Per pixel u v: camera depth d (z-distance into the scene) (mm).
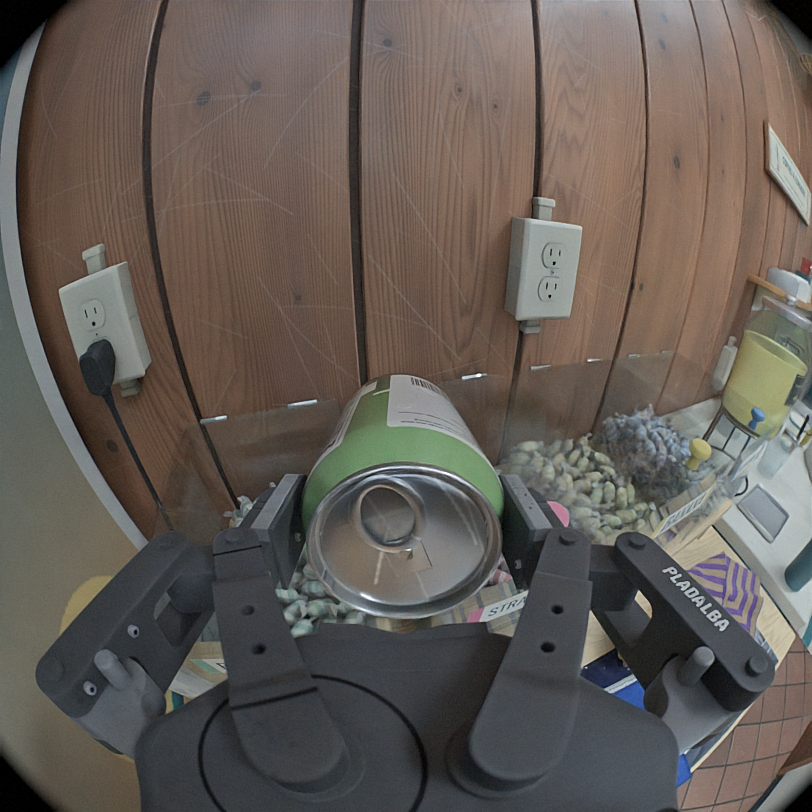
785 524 433
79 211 179
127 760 113
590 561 76
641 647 56
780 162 341
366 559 94
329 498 85
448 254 345
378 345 380
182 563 65
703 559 445
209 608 69
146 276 251
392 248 324
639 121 289
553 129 285
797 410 810
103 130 143
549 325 436
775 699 488
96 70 89
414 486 89
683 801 323
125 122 152
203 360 321
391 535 92
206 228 253
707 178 366
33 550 148
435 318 383
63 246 188
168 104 163
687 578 56
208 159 216
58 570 175
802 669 512
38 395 196
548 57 225
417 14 175
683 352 577
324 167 259
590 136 296
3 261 117
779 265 569
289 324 335
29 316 175
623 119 285
